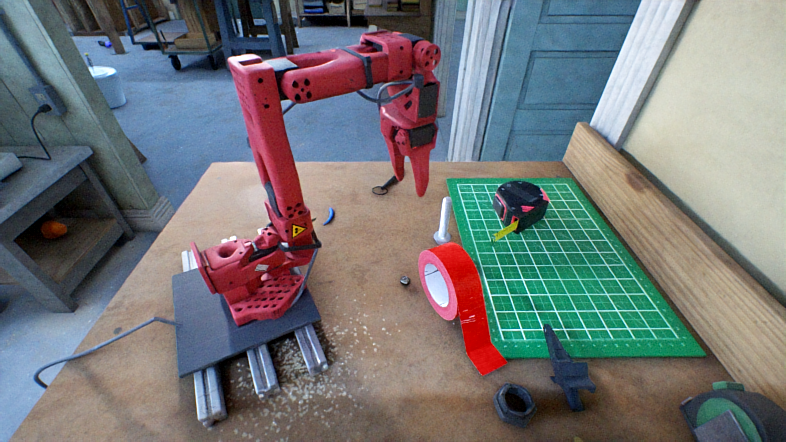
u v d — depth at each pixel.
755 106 0.378
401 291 0.445
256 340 0.361
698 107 0.447
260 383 0.333
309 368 0.345
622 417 0.330
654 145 0.520
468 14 1.587
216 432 0.319
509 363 0.371
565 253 0.492
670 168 0.491
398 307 0.426
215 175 0.655
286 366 0.368
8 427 1.117
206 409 0.315
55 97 1.369
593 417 0.330
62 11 5.053
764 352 0.327
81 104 1.408
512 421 0.320
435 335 0.396
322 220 0.554
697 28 0.448
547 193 0.605
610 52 1.464
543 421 0.327
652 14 0.503
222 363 0.370
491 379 0.357
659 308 0.421
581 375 0.333
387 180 0.643
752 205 0.382
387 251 0.500
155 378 0.357
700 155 0.445
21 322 1.417
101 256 1.601
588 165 0.608
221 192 0.612
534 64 1.488
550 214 0.560
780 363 0.314
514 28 1.393
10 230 1.212
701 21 0.442
